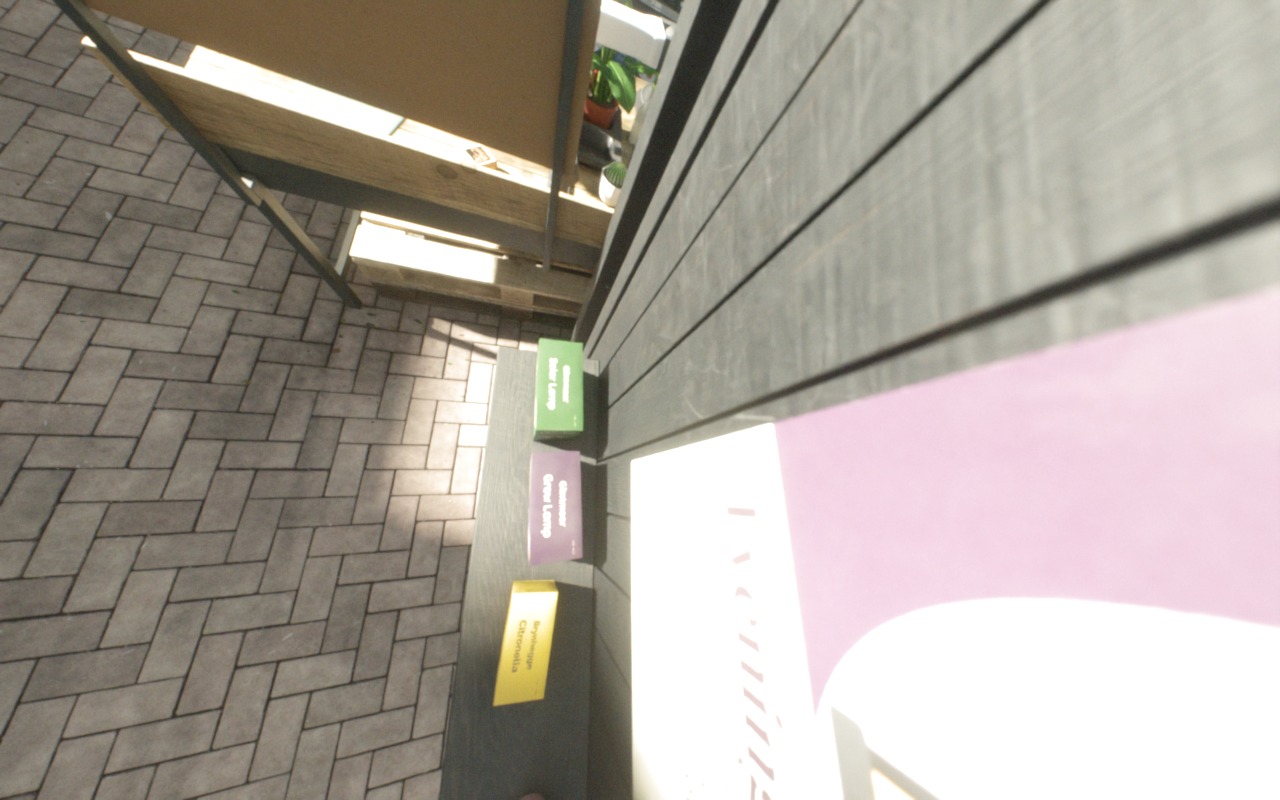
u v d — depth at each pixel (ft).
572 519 1.693
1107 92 0.306
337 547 3.769
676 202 1.305
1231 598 0.225
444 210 3.000
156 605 3.154
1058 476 0.302
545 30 1.740
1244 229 0.258
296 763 3.214
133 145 4.079
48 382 3.280
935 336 0.437
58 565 3.003
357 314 4.517
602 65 2.817
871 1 0.552
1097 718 0.271
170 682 3.060
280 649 3.383
